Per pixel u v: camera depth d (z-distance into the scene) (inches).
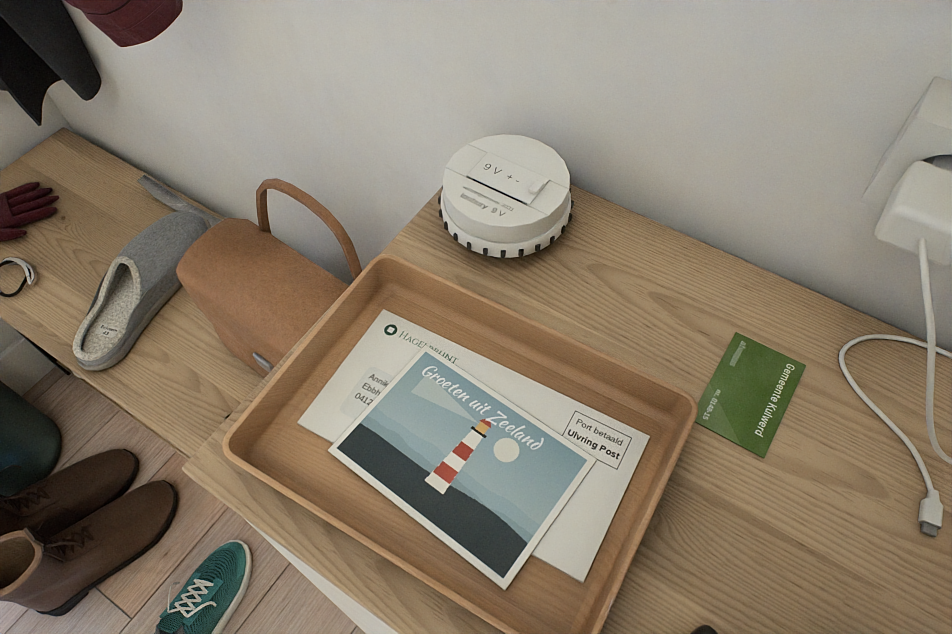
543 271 21.39
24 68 38.20
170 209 45.60
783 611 15.84
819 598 15.97
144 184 45.86
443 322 20.25
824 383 19.03
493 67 22.45
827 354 19.53
